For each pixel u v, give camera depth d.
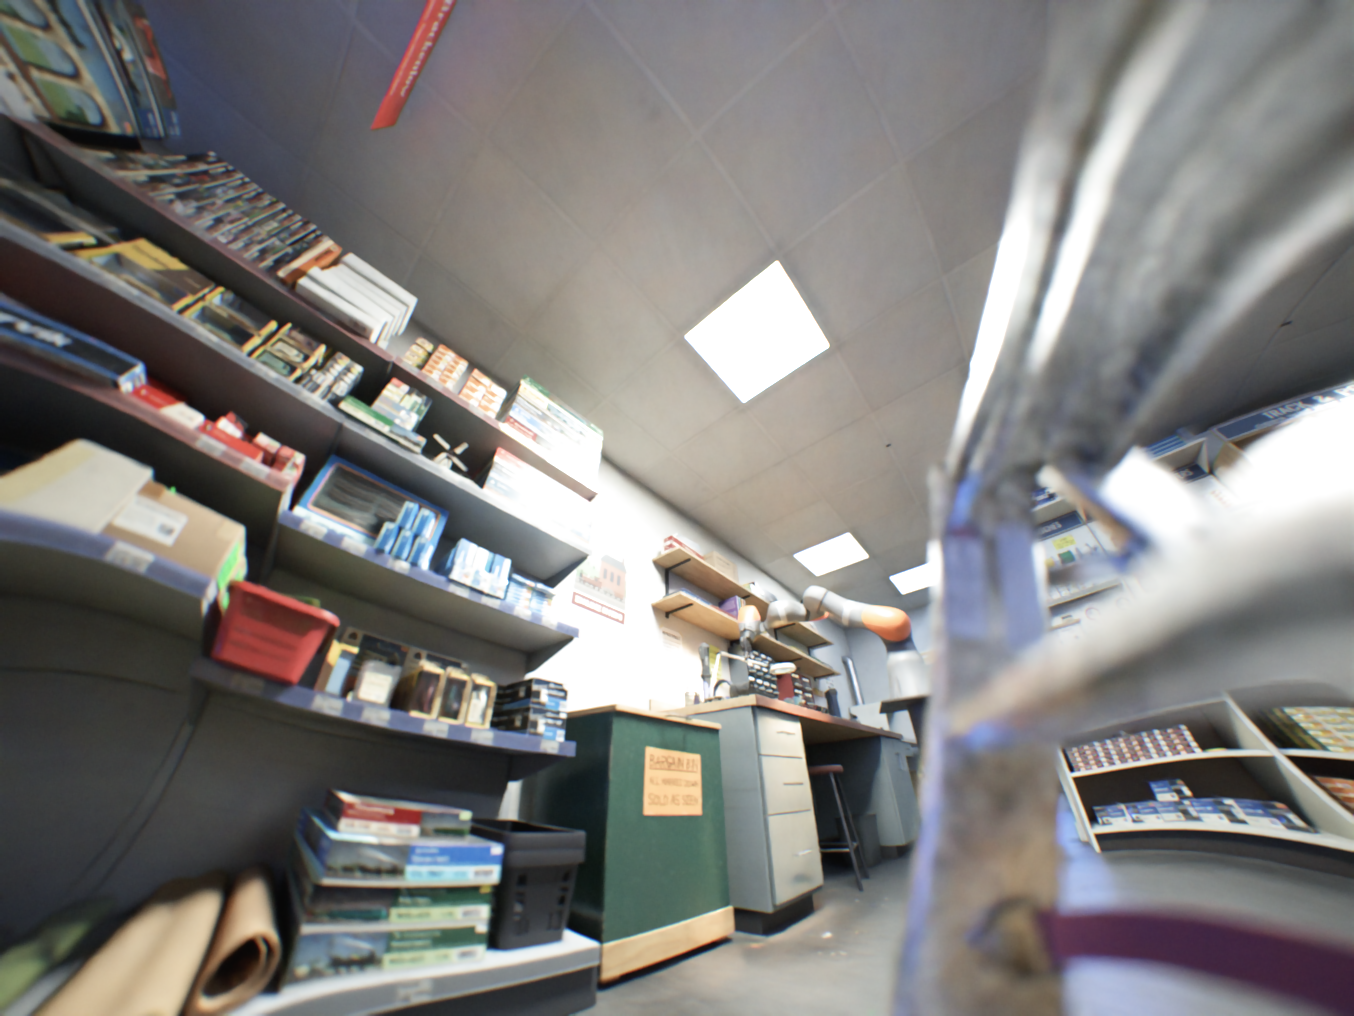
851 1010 0.659
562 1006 0.659
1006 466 0.315
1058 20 0.908
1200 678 0.083
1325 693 0.066
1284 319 1.583
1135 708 0.108
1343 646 0.058
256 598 0.638
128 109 0.784
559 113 1.205
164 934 0.435
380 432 1.105
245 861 0.693
